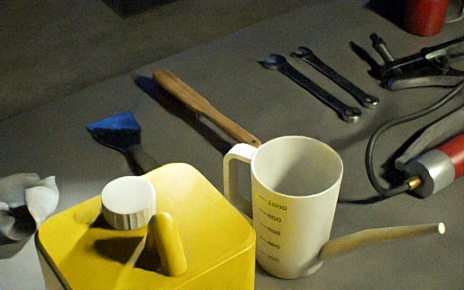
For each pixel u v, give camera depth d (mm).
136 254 650
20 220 1007
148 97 1240
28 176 1062
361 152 1135
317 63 1310
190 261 646
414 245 988
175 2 3186
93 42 2936
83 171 1097
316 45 1368
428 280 942
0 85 2707
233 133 1109
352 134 1168
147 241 644
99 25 3036
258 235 919
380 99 1240
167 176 729
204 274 645
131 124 1178
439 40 1385
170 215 687
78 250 654
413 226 817
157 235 617
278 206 851
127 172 1096
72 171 1097
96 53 2874
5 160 1115
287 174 952
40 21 3059
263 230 900
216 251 655
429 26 1375
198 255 651
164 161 1116
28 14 3103
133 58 2849
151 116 1201
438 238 998
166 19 3075
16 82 2722
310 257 917
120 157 1122
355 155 1129
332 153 897
